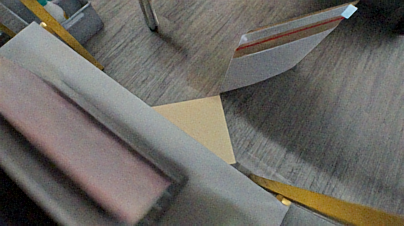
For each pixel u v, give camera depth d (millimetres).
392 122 639
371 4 726
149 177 188
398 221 140
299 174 564
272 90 648
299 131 607
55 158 100
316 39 483
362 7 807
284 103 635
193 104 610
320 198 231
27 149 120
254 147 581
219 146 572
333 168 576
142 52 663
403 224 136
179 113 597
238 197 297
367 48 735
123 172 148
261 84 653
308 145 594
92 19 630
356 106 649
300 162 575
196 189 297
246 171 557
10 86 145
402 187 570
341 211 192
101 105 330
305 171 568
